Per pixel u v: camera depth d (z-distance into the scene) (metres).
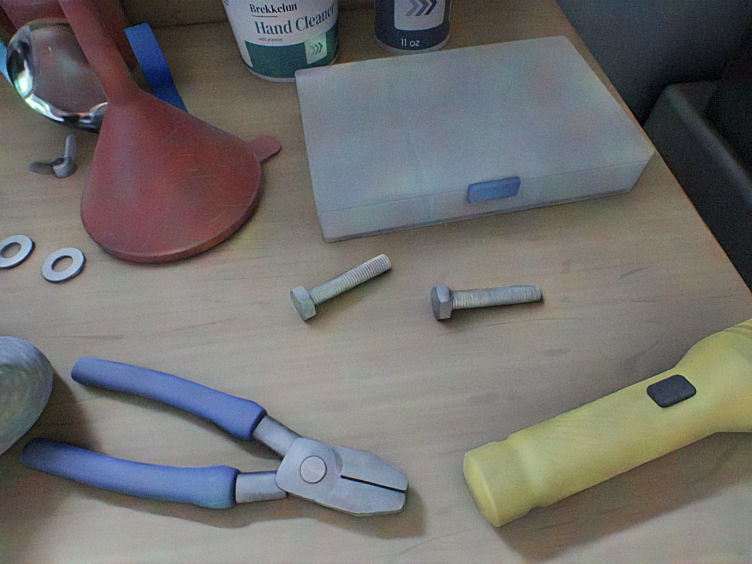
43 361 0.211
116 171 0.256
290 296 0.262
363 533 0.196
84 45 0.217
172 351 0.245
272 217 0.295
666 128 0.533
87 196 0.279
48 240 0.289
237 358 0.242
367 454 0.201
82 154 0.333
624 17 0.493
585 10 0.482
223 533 0.197
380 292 0.262
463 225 0.288
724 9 0.498
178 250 0.271
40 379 0.202
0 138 0.346
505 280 0.265
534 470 0.181
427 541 0.194
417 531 0.196
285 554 0.193
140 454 0.216
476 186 0.259
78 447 0.219
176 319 0.256
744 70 0.432
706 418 0.188
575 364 0.236
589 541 0.192
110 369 0.226
